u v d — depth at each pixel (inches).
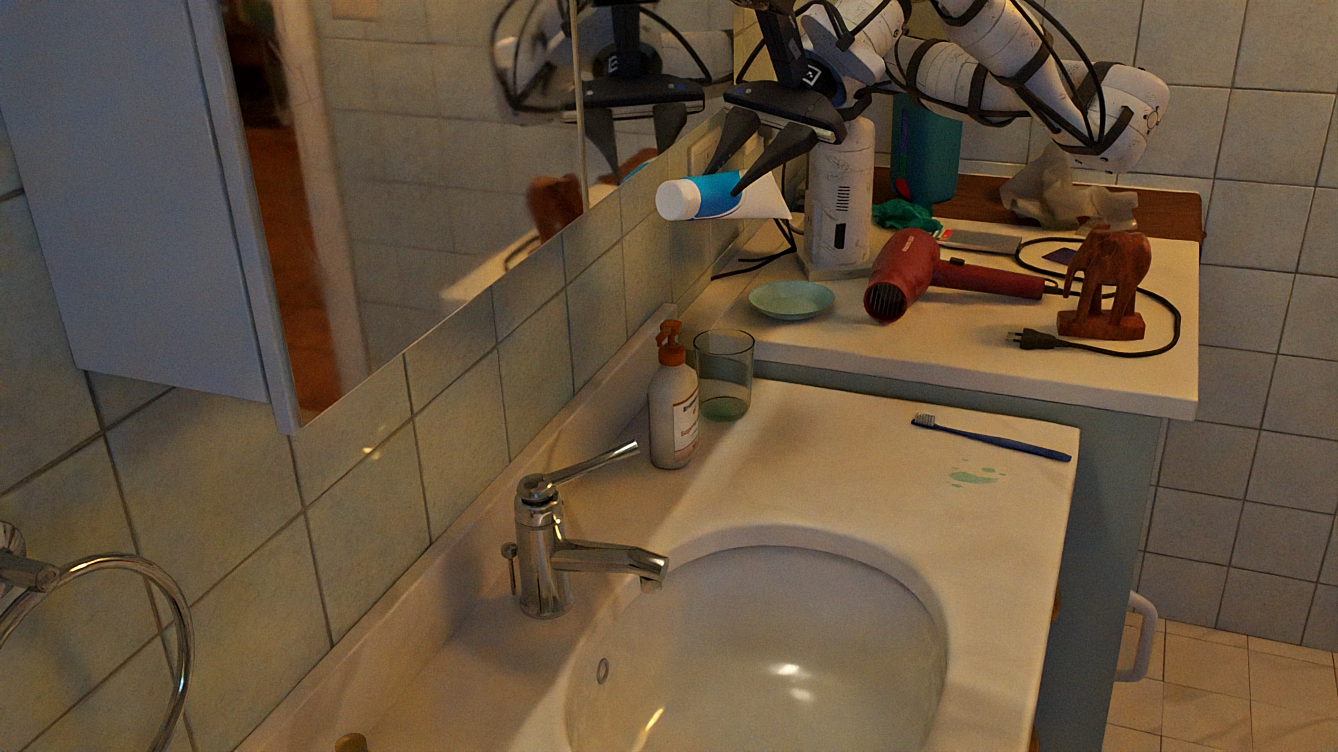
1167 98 51.97
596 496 52.21
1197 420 87.10
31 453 26.45
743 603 51.77
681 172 61.83
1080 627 62.29
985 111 56.35
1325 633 90.68
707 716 49.78
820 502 51.26
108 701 29.69
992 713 39.73
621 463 54.61
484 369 45.21
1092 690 63.74
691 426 53.67
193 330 25.26
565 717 40.49
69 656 28.30
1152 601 94.87
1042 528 49.06
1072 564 60.82
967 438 55.66
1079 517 59.51
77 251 25.50
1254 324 82.54
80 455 27.74
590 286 53.22
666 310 60.99
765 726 49.32
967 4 47.00
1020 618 44.02
